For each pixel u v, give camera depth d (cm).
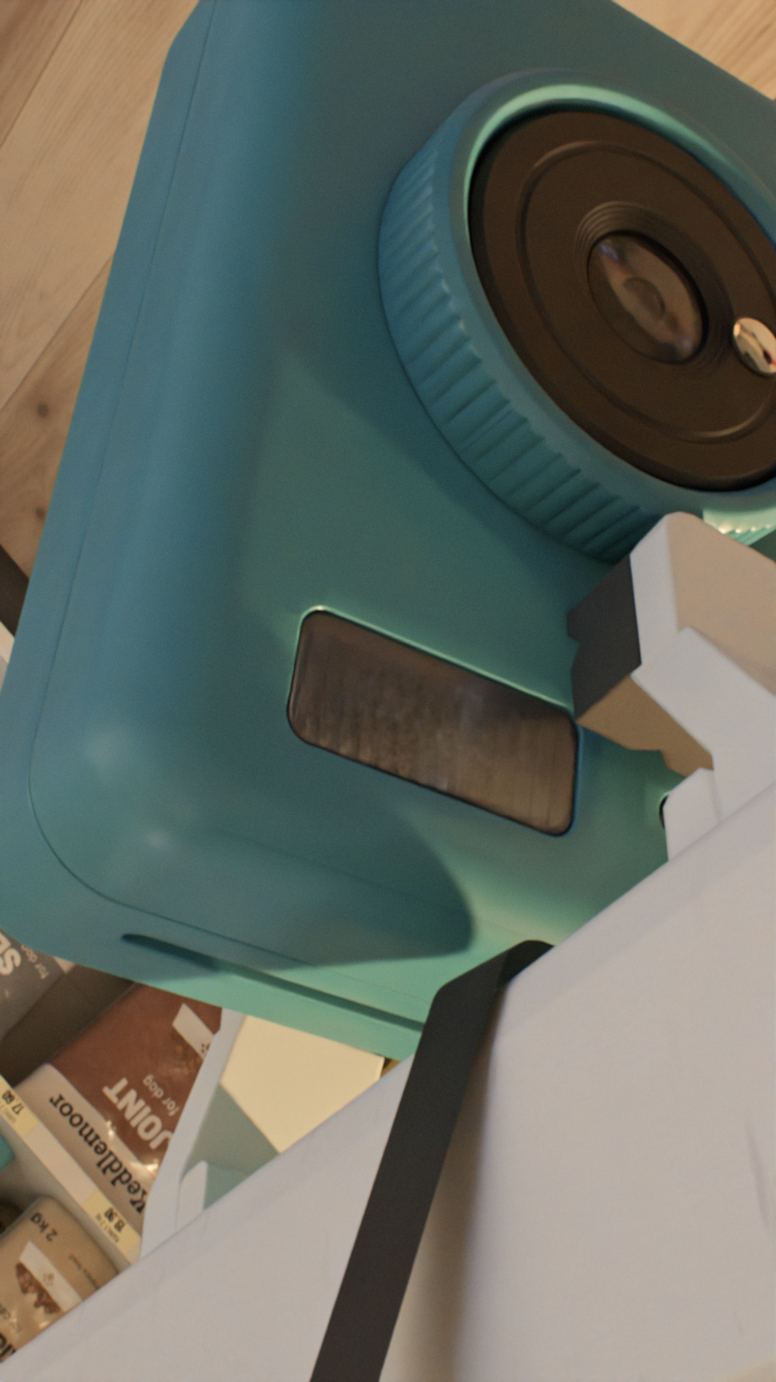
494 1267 12.2
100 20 187.7
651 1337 10.6
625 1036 12.0
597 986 12.5
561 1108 12.3
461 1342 12.2
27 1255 237.0
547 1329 11.5
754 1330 10.0
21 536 259.9
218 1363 15.0
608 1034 12.2
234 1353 14.8
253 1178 16.0
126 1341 16.6
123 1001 263.4
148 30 184.1
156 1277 16.7
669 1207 11.0
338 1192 14.4
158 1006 262.6
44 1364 18.0
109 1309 17.3
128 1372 16.3
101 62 191.3
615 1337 10.9
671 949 12.0
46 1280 237.1
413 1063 14.0
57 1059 256.6
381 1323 11.9
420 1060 13.9
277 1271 14.7
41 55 196.7
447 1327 12.4
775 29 140.8
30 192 211.9
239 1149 19.3
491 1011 13.7
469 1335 12.2
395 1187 12.9
